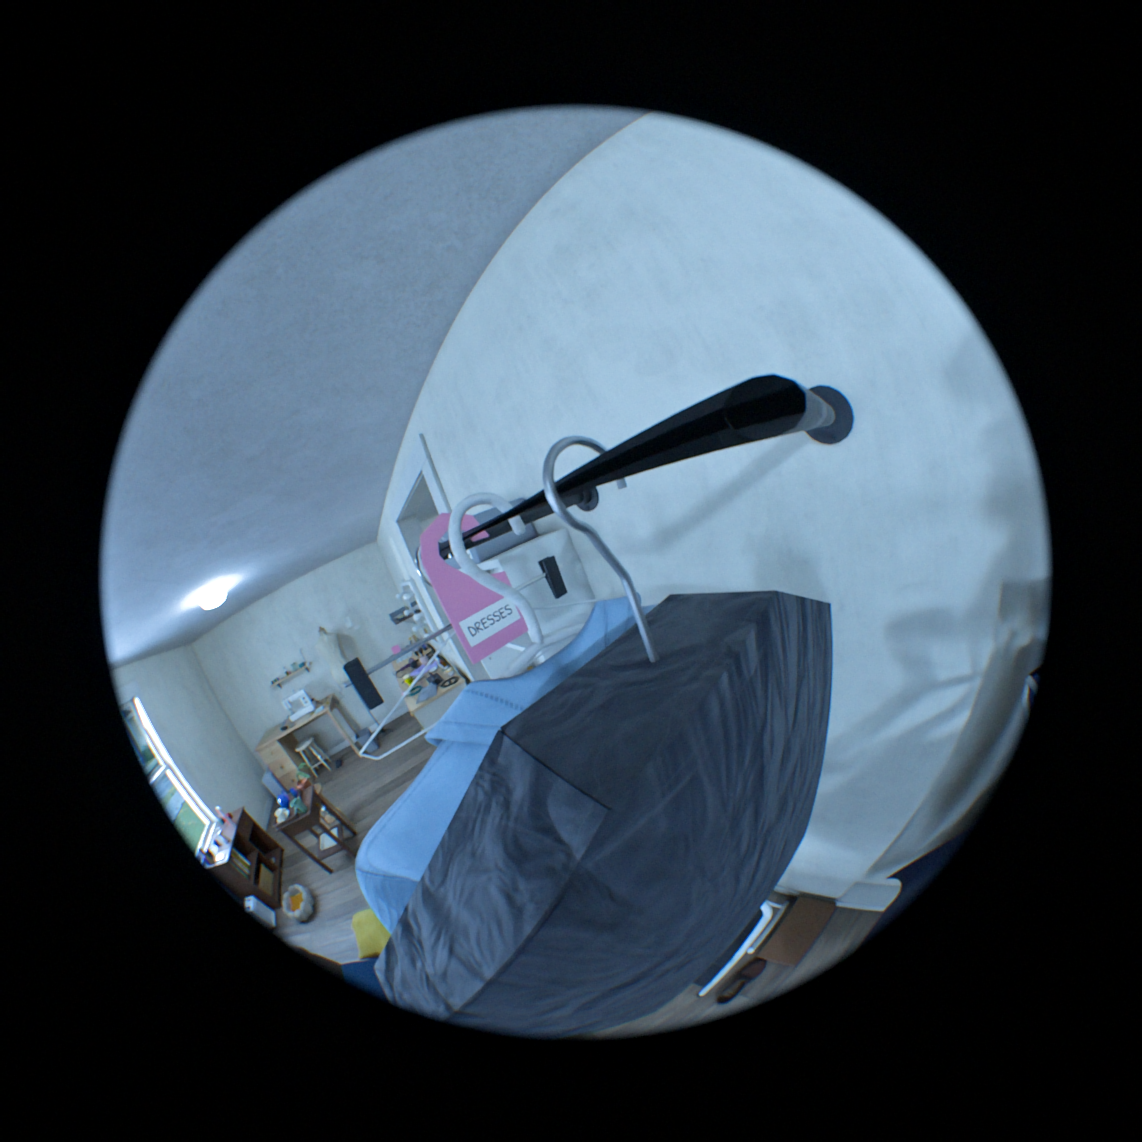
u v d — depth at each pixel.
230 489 0.636
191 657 1.718
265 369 0.358
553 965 0.052
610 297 0.344
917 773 0.228
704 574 0.463
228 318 0.157
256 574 1.714
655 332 0.335
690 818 0.099
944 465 0.152
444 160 0.118
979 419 0.090
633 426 0.438
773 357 0.252
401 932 0.067
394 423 1.044
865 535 0.261
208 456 0.416
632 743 0.097
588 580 0.684
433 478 1.070
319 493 1.246
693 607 0.179
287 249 0.130
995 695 0.139
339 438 0.896
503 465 0.731
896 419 0.180
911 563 0.221
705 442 0.084
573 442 0.121
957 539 0.162
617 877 0.074
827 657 0.277
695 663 0.127
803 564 0.338
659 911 0.089
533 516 0.497
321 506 1.427
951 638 0.187
